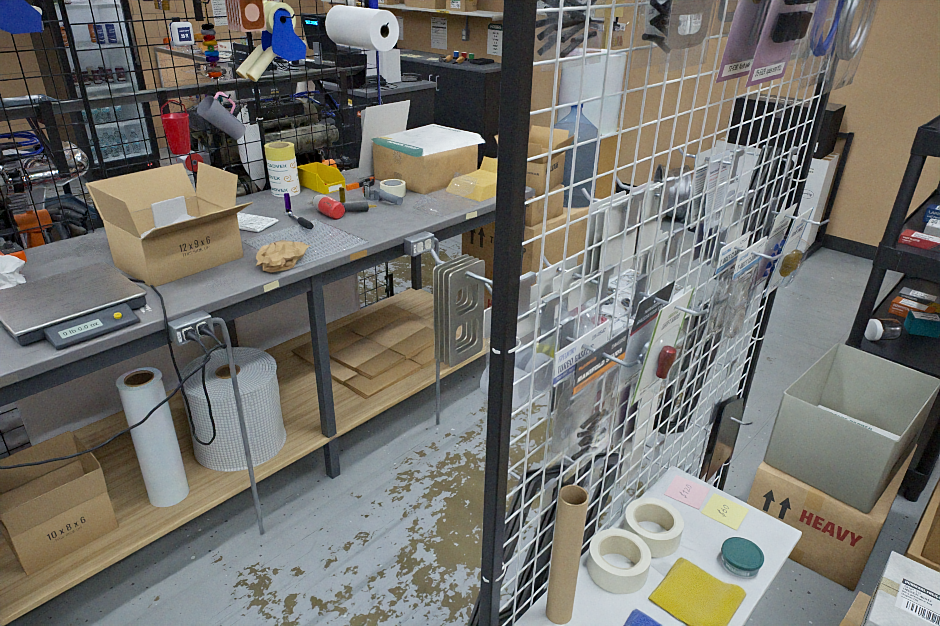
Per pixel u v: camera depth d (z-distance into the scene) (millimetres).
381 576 2141
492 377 853
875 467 1942
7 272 1887
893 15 3955
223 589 2086
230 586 2096
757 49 958
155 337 1806
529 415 947
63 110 2182
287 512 2376
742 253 1207
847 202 4470
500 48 5980
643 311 1050
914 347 2455
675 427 1473
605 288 1000
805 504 2123
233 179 2031
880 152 4240
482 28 6041
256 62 2419
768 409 2976
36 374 1574
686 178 4864
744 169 4532
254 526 2316
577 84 3470
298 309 3074
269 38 2467
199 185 2151
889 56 4036
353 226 2379
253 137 2665
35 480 2001
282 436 2399
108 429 2451
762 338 1703
